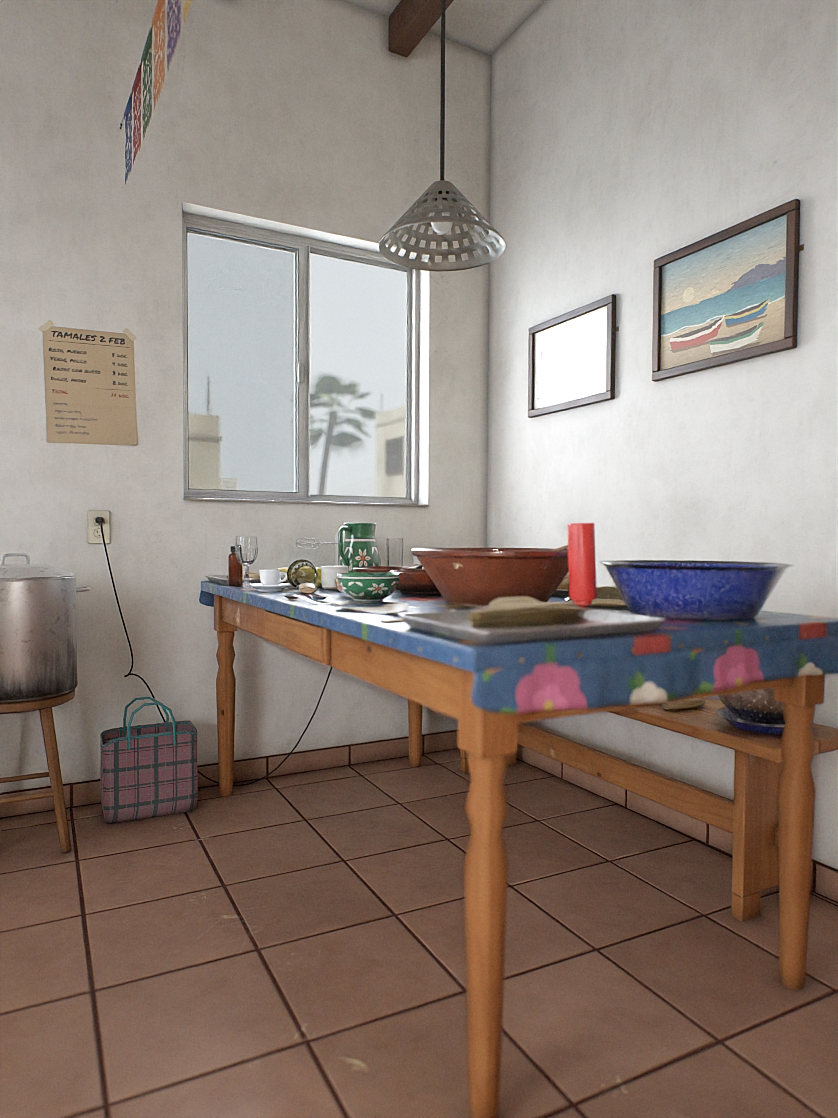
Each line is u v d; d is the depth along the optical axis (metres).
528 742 2.707
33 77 2.385
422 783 2.773
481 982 1.139
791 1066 1.295
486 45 3.130
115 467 2.540
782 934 1.526
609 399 2.567
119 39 2.501
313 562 2.891
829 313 1.880
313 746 2.916
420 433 3.172
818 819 1.923
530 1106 1.200
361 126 2.924
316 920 1.779
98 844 2.211
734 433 2.134
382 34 2.953
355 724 2.999
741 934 1.726
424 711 3.149
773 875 1.832
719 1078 1.265
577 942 1.687
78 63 2.445
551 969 1.581
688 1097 1.221
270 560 2.809
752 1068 1.289
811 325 1.923
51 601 2.107
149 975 1.555
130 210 2.535
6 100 2.352
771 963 1.608
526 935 1.716
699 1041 1.357
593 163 2.640
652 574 1.434
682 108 2.286
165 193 2.587
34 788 2.451
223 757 2.608
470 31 3.044
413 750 2.973
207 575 2.622
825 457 1.894
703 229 2.221
